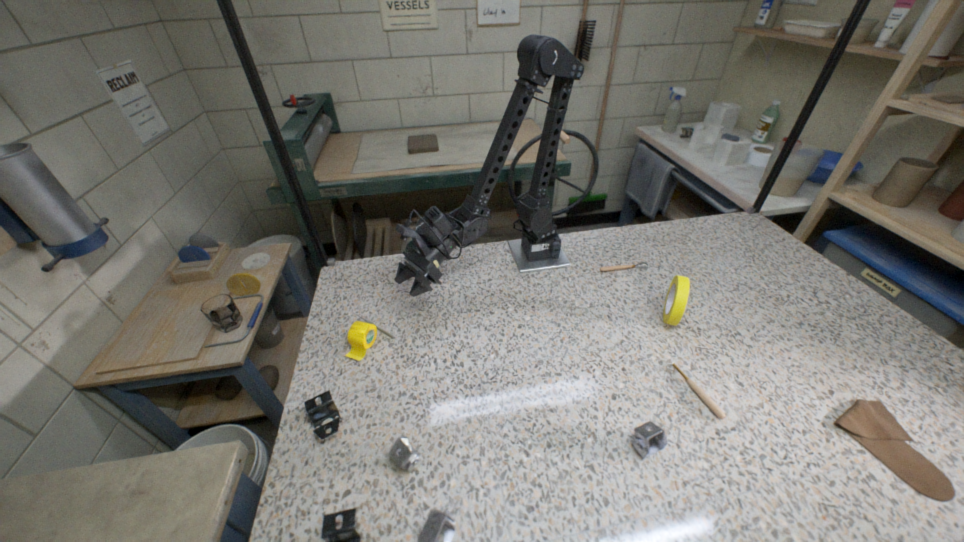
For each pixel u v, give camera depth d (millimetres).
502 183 2427
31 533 568
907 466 624
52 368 1005
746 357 811
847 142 1600
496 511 587
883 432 669
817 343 837
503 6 1798
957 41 1229
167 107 1592
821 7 1633
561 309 937
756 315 909
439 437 683
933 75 1299
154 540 560
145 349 1124
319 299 981
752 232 1194
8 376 899
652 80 2169
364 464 648
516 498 602
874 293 962
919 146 1362
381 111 2014
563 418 708
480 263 1091
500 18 1828
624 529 565
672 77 2178
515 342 856
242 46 723
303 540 561
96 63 1261
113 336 1183
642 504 591
